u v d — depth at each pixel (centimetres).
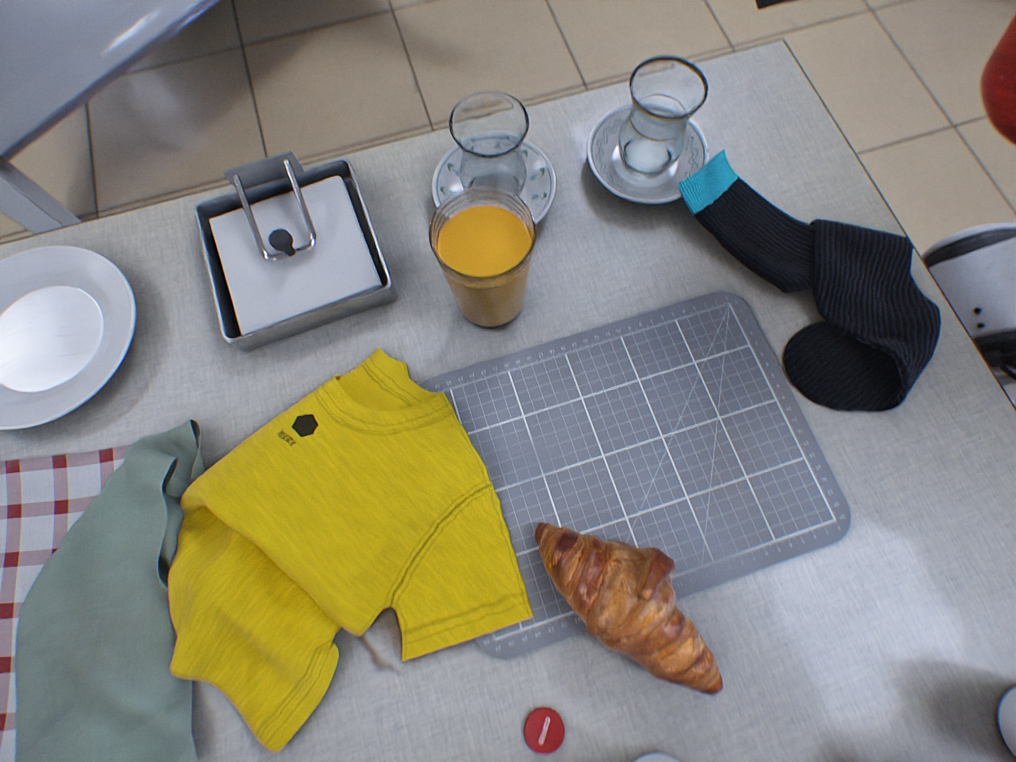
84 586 36.7
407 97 144.8
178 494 39.0
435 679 35.9
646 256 45.5
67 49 102.5
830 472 39.5
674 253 45.6
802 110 50.1
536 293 44.6
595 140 47.3
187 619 33.7
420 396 41.0
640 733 34.8
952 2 153.6
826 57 147.8
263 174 44.0
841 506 38.7
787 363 42.1
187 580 34.6
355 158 48.9
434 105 143.9
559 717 34.9
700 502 38.9
